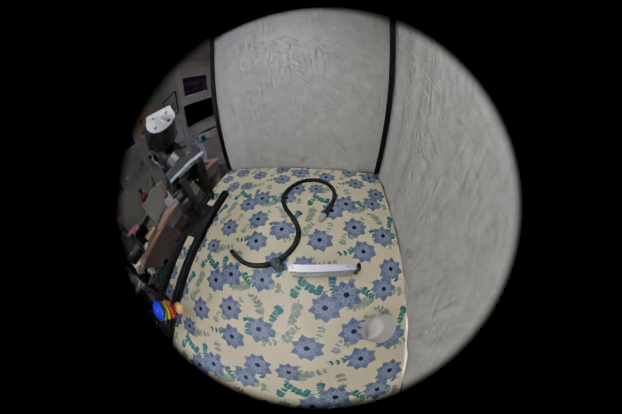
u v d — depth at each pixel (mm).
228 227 515
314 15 163
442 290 182
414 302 270
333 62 383
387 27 162
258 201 625
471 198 148
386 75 386
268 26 195
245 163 824
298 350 226
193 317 217
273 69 408
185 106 1058
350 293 360
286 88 495
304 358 206
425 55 132
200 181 229
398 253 445
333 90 496
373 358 191
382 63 339
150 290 99
